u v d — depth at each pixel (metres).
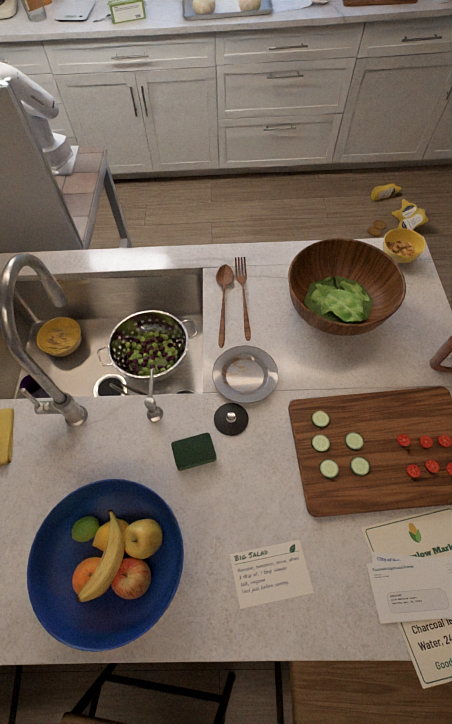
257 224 2.619
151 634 0.789
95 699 1.214
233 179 2.846
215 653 0.770
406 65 2.210
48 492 0.930
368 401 0.987
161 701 1.464
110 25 2.052
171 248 1.285
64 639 0.710
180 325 1.305
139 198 2.788
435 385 1.021
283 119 2.451
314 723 0.939
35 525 0.896
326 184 2.782
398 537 0.853
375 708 0.947
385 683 0.968
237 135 2.540
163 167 2.722
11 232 1.449
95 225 2.676
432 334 1.093
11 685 1.506
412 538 0.851
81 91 2.302
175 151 2.628
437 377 1.031
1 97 1.047
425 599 0.794
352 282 1.151
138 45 2.112
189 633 0.787
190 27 2.023
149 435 0.987
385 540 0.851
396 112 2.432
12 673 1.523
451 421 0.955
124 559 0.798
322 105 2.388
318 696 0.961
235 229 2.604
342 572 0.828
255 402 1.018
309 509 0.873
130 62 2.173
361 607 0.797
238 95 2.332
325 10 2.033
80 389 1.331
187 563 0.847
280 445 0.962
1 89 1.031
